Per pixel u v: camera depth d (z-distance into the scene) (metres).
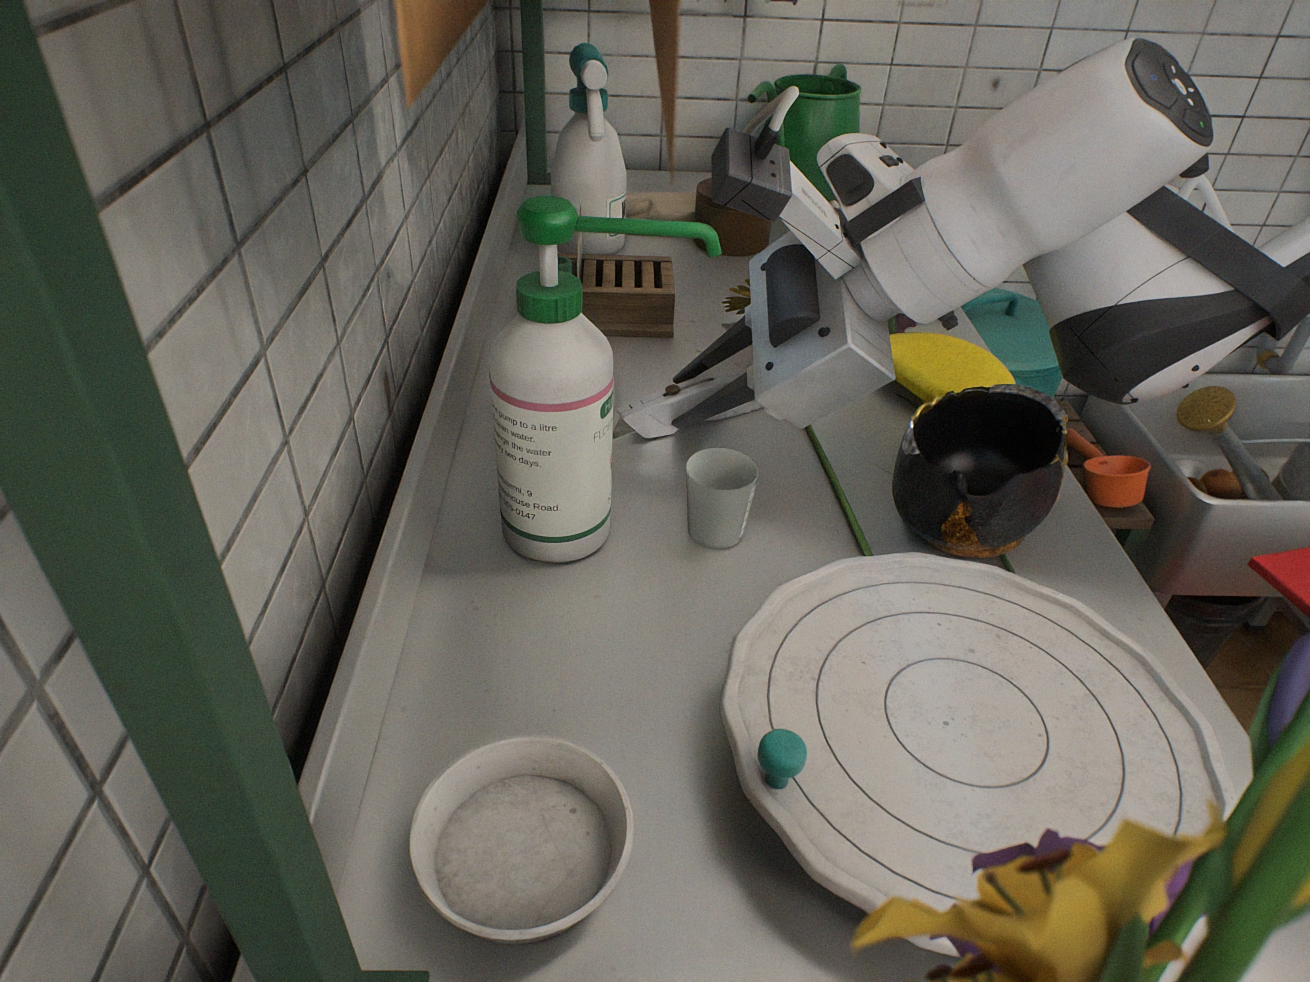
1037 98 0.477
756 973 0.380
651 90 1.183
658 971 0.379
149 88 0.305
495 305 0.878
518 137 1.123
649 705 0.492
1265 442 1.228
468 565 0.577
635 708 0.490
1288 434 1.504
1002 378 0.722
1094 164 0.461
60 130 0.152
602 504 0.571
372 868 0.411
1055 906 0.119
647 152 1.232
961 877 0.380
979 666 0.475
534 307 0.488
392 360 0.645
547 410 0.505
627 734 0.476
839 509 0.637
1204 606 1.376
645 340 0.831
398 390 0.665
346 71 0.523
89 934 0.280
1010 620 0.503
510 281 0.924
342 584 0.536
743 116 1.204
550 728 0.477
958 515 0.550
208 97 0.349
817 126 1.040
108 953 0.291
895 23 1.136
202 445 0.350
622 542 0.601
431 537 0.593
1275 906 0.108
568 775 0.446
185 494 0.199
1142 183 0.467
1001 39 1.148
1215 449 1.522
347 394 0.538
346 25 0.522
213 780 0.233
